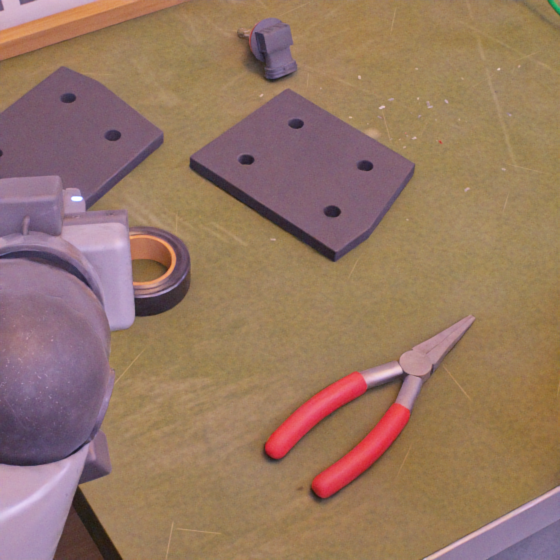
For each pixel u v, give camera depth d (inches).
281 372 31.56
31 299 21.76
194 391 31.07
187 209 35.04
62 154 35.63
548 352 32.35
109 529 28.51
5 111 36.68
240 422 30.54
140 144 36.04
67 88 37.44
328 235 34.08
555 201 35.89
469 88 38.89
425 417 30.88
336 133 36.70
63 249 24.79
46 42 39.16
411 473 29.82
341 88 38.62
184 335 32.18
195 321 32.49
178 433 30.26
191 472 29.57
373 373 31.11
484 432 30.67
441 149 37.07
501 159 36.91
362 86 38.73
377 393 31.28
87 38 39.62
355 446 30.24
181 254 32.94
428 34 40.51
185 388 31.12
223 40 39.85
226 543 28.41
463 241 34.73
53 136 36.09
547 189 36.19
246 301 33.00
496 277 33.93
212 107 37.80
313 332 32.43
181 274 32.53
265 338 32.24
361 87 38.69
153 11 40.57
